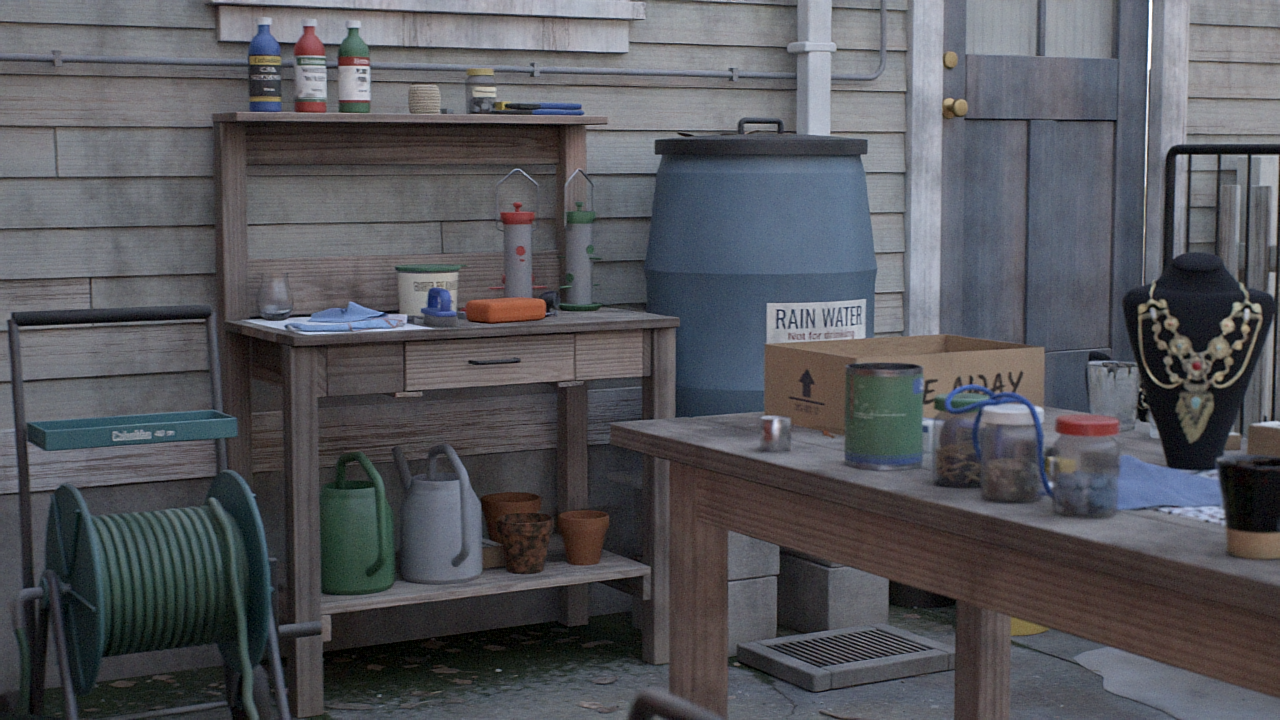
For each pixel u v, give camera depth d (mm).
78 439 3770
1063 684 4552
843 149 4757
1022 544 2256
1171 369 2595
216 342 4069
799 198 4701
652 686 4538
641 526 5052
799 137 4722
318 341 4201
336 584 4388
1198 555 2066
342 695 4465
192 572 3717
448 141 4854
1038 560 2321
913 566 2533
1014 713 4316
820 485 2603
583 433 5076
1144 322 2619
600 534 4713
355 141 4732
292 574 4256
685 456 2904
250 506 3763
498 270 4953
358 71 4618
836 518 2677
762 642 4761
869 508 2511
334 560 4385
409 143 4802
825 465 2671
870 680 4552
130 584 3658
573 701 4414
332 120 4541
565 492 5080
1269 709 4335
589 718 4280
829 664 4556
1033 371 3078
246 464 4630
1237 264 6201
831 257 4732
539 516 4699
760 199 4690
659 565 4703
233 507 3855
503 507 4797
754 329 4703
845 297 4770
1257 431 2730
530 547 4599
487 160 4911
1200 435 2597
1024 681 4579
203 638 3785
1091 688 4518
